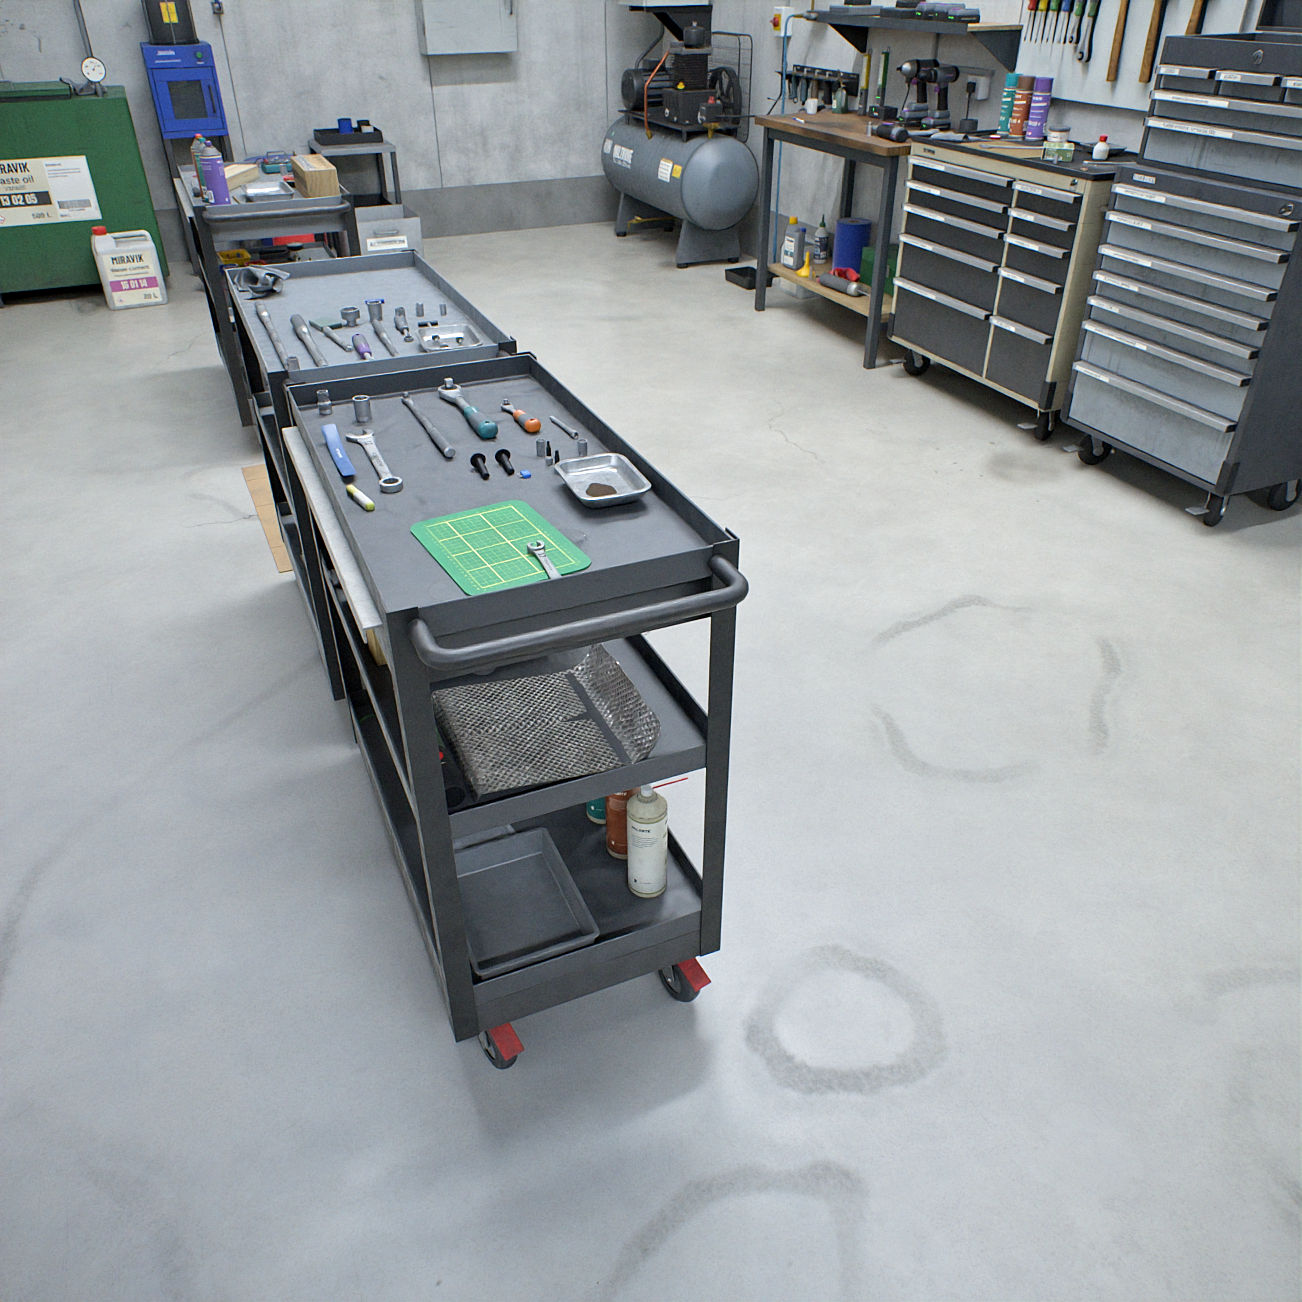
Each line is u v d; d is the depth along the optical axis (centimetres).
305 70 618.5
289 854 217.2
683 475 374.9
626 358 484.4
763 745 246.5
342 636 216.3
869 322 460.1
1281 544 329.1
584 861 186.9
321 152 601.1
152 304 560.2
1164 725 252.2
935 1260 149.1
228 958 194.7
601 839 191.6
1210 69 301.3
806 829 222.7
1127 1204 155.6
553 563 139.5
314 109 630.3
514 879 183.1
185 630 289.8
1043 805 228.7
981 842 219.2
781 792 232.6
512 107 673.2
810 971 191.6
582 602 131.9
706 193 585.5
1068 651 279.1
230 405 435.7
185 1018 183.7
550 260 641.6
